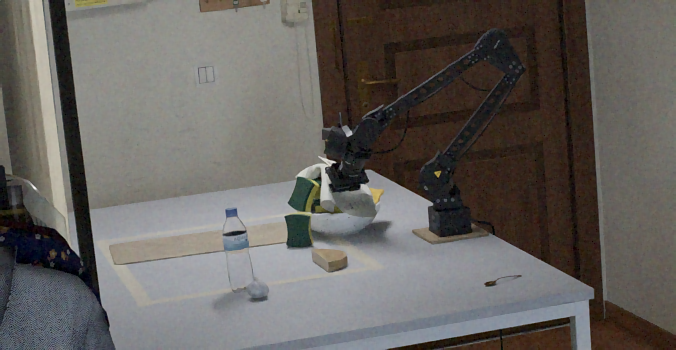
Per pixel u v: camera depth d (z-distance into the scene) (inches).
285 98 226.80
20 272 77.19
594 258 243.87
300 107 227.63
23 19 143.16
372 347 136.41
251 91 225.27
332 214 167.10
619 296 241.79
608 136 237.73
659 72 219.10
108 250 173.33
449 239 162.48
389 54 229.87
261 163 227.37
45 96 132.23
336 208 169.79
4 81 180.31
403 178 233.53
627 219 235.49
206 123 224.23
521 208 239.42
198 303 148.38
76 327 78.27
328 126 228.64
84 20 217.16
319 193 170.26
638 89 226.01
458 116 234.34
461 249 159.01
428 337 137.58
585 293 140.33
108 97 219.80
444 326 137.80
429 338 137.62
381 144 231.91
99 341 78.94
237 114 225.25
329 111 228.32
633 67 226.50
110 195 222.09
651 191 226.68
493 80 234.84
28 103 151.62
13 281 76.80
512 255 154.69
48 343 77.12
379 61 229.79
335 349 135.58
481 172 236.66
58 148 128.92
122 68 219.69
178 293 152.63
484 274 148.80
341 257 156.26
